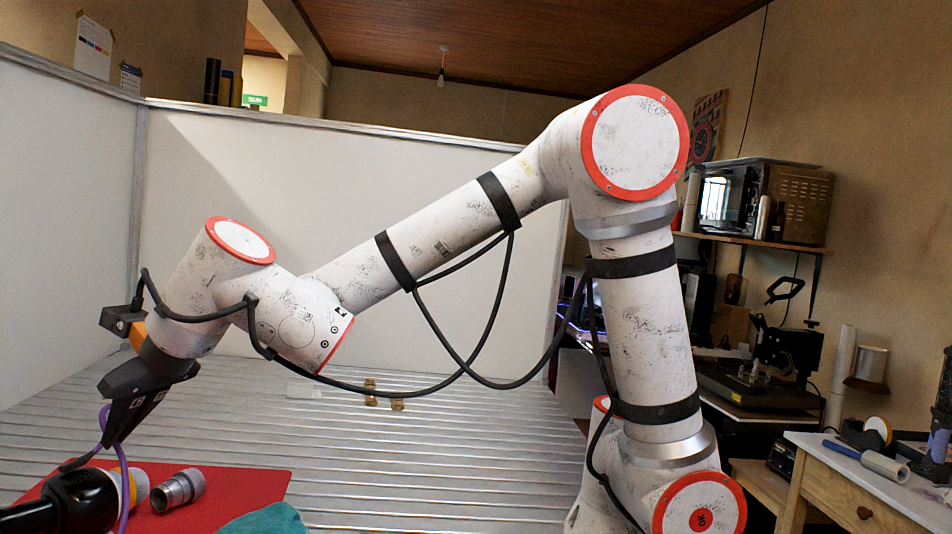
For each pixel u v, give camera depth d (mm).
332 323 623
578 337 3039
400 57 5572
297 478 948
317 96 5589
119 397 612
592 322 681
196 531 762
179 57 2519
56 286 1187
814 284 2550
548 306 1652
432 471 1032
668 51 4394
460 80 6174
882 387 2026
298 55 4727
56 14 1653
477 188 738
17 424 1013
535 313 1652
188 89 2654
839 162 2484
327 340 616
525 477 1051
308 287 639
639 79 5037
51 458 906
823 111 2619
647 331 630
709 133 3615
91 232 1303
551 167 689
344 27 4766
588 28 4094
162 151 1490
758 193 2449
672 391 640
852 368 2289
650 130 586
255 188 1527
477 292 1626
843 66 2512
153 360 624
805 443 1626
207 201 1517
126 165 1433
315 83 5421
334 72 6051
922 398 1954
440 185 1582
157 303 595
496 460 1109
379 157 1555
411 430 1207
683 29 3873
